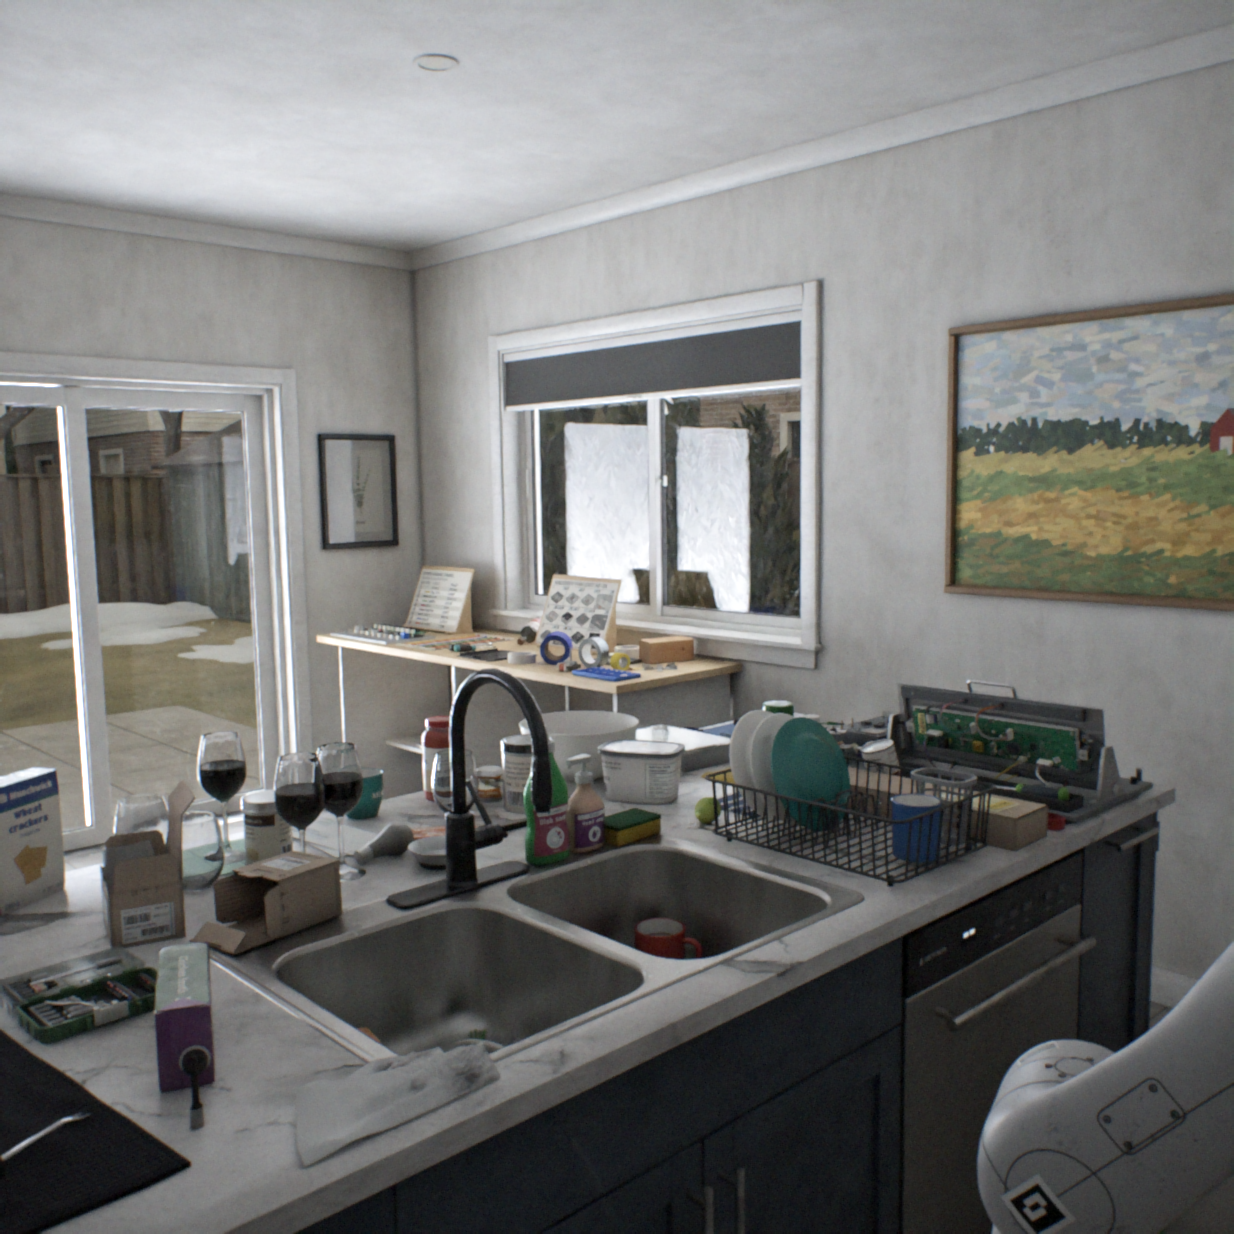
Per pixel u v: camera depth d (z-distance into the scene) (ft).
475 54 10.470
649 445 16.360
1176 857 11.193
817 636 14.041
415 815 7.552
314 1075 4.224
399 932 5.732
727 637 14.940
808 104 12.001
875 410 13.199
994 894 6.494
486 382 18.353
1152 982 11.435
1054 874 6.960
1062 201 11.428
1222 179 10.365
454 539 19.359
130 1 9.225
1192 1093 1.868
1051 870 6.929
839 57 10.682
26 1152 3.733
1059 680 11.893
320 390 18.528
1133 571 11.213
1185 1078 1.875
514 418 18.283
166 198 15.448
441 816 7.520
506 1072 4.224
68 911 5.916
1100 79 10.980
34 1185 3.557
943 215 12.370
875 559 13.377
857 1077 5.675
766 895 6.296
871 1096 5.826
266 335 17.840
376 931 5.643
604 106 11.964
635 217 15.667
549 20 9.730
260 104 11.738
